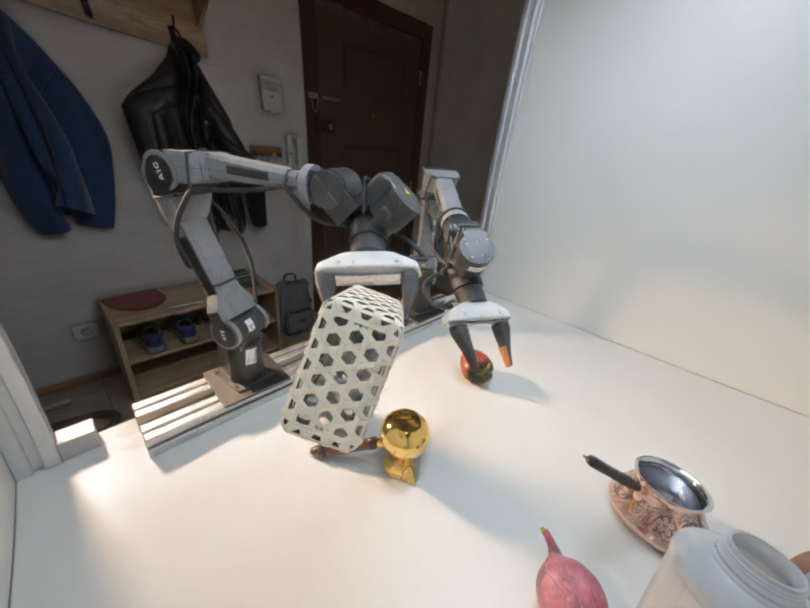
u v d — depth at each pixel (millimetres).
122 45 1576
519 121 1115
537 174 1112
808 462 728
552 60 1016
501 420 722
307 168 476
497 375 862
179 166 514
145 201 1786
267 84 1978
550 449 668
